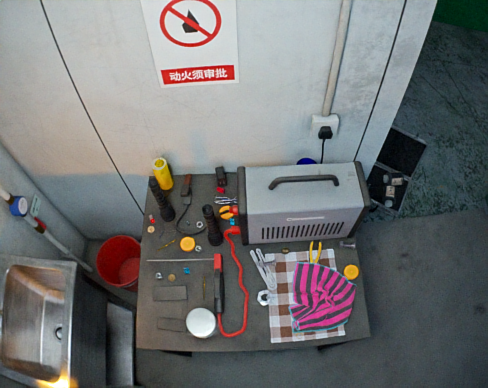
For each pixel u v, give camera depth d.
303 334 0.966
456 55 3.168
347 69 0.950
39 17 0.680
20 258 0.957
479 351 1.466
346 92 1.029
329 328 0.969
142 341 0.932
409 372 1.457
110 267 1.707
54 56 0.800
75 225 1.711
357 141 1.240
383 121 1.151
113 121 1.059
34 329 1.000
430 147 2.374
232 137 1.179
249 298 1.038
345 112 1.105
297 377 1.485
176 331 0.962
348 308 0.997
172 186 1.279
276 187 0.989
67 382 0.727
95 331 1.019
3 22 0.652
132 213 1.605
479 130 2.505
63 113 0.996
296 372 1.502
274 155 1.281
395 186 2.105
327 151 1.281
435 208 2.068
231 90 0.997
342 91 1.025
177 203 1.237
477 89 2.839
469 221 2.001
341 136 1.210
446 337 1.555
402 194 2.070
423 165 2.274
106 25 0.755
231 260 1.114
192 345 0.938
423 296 1.722
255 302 1.030
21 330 0.911
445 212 2.048
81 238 1.808
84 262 1.703
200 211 1.220
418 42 0.860
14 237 1.122
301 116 1.112
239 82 0.973
